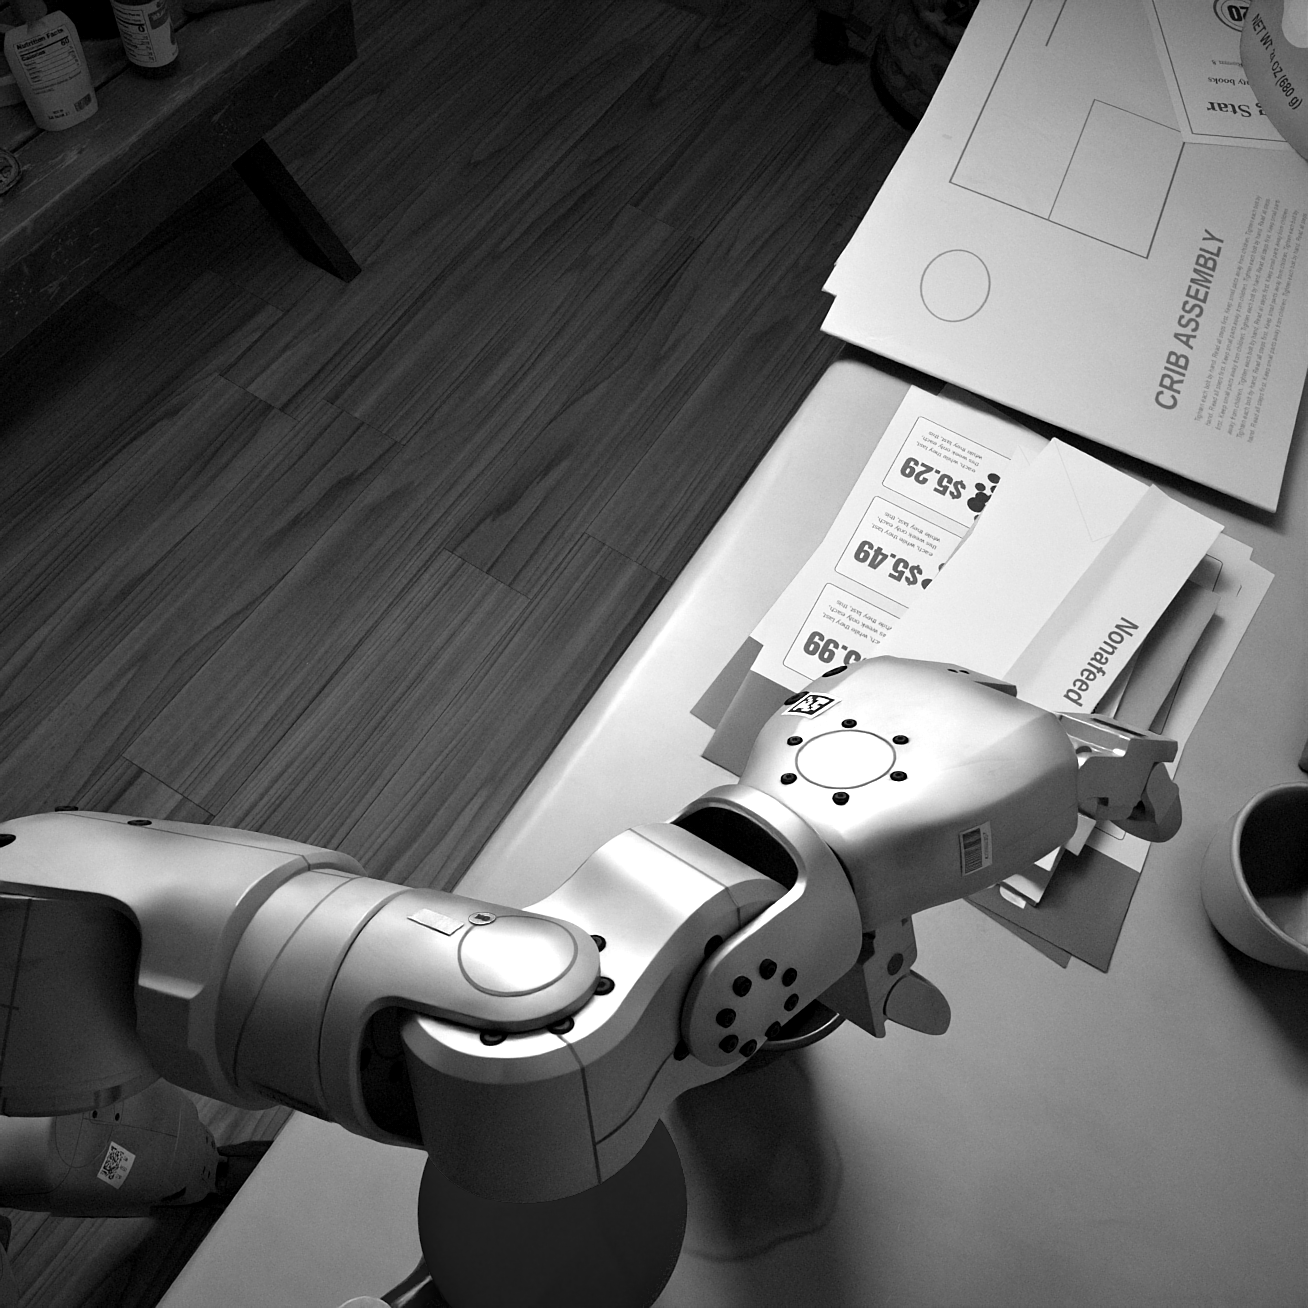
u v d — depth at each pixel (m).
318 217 1.835
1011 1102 0.534
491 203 1.987
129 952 0.304
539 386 1.830
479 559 1.684
